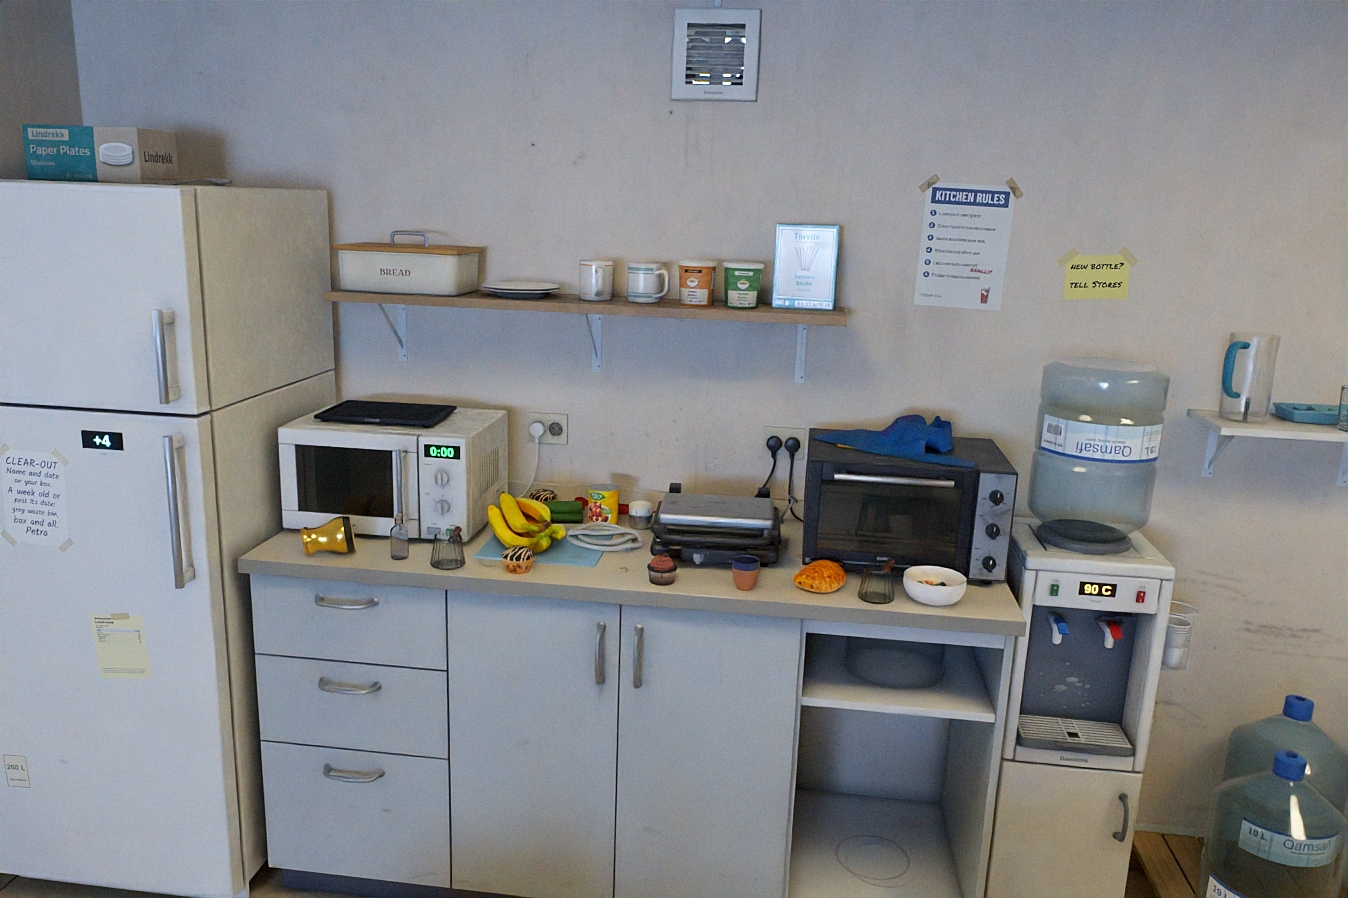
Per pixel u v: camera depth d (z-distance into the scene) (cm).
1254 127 241.4
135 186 207.1
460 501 241.1
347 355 282.7
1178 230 248.6
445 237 271.8
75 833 245.3
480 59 260.3
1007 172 250.5
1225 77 239.8
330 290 274.0
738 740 228.7
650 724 230.6
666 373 272.6
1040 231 252.7
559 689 231.5
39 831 246.5
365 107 266.7
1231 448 258.6
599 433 278.7
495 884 245.4
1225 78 239.9
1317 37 235.6
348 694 238.7
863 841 268.7
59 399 219.8
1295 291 248.4
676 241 264.4
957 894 249.3
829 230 247.1
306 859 250.6
